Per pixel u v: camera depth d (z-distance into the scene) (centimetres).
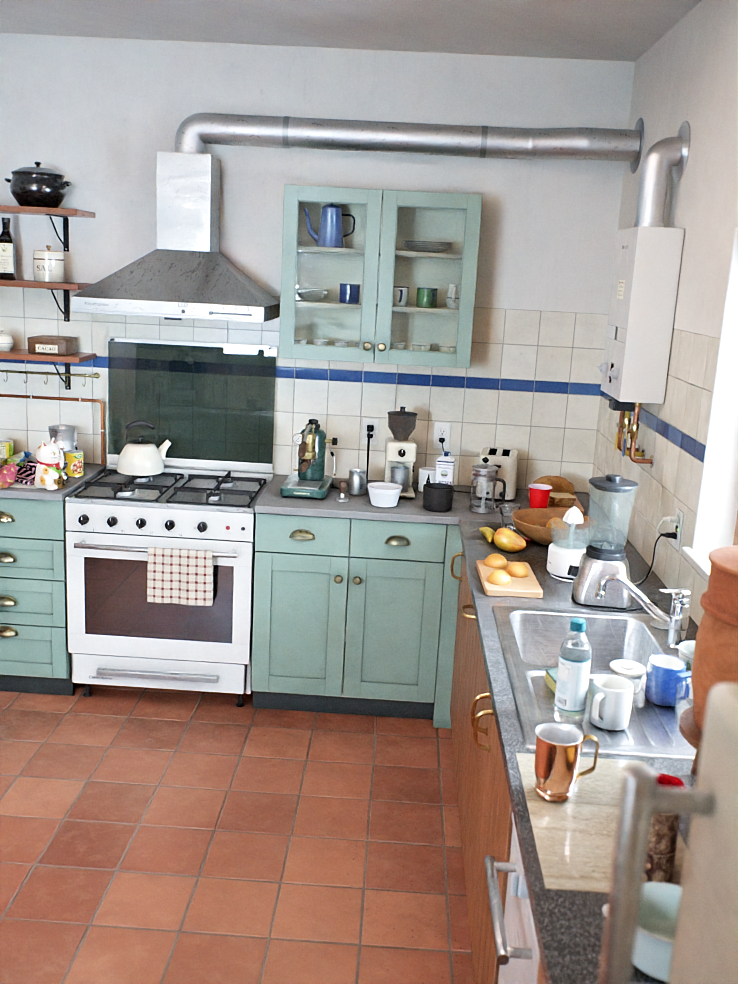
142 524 384.4
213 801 337.4
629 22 336.7
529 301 419.2
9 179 404.4
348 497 402.1
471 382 428.1
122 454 417.0
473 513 386.3
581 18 334.7
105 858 302.3
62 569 392.0
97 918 274.8
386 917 281.6
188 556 381.5
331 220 395.0
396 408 432.0
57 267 407.6
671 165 319.8
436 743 387.5
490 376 427.1
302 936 271.9
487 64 398.8
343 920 279.4
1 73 407.7
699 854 67.9
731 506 278.4
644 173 318.5
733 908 60.9
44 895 283.4
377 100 403.7
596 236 412.1
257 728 391.8
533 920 147.8
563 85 399.4
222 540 389.4
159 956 261.2
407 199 380.4
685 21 323.7
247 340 428.2
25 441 442.7
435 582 386.5
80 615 395.8
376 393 431.0
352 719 404.0
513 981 183.1
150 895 286.0
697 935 67.3
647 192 318.5
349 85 402.9
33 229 421.4
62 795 336.3
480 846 247.3
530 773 186.0
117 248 421.7
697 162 300.2
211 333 428.2
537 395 428.1
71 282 424.3
